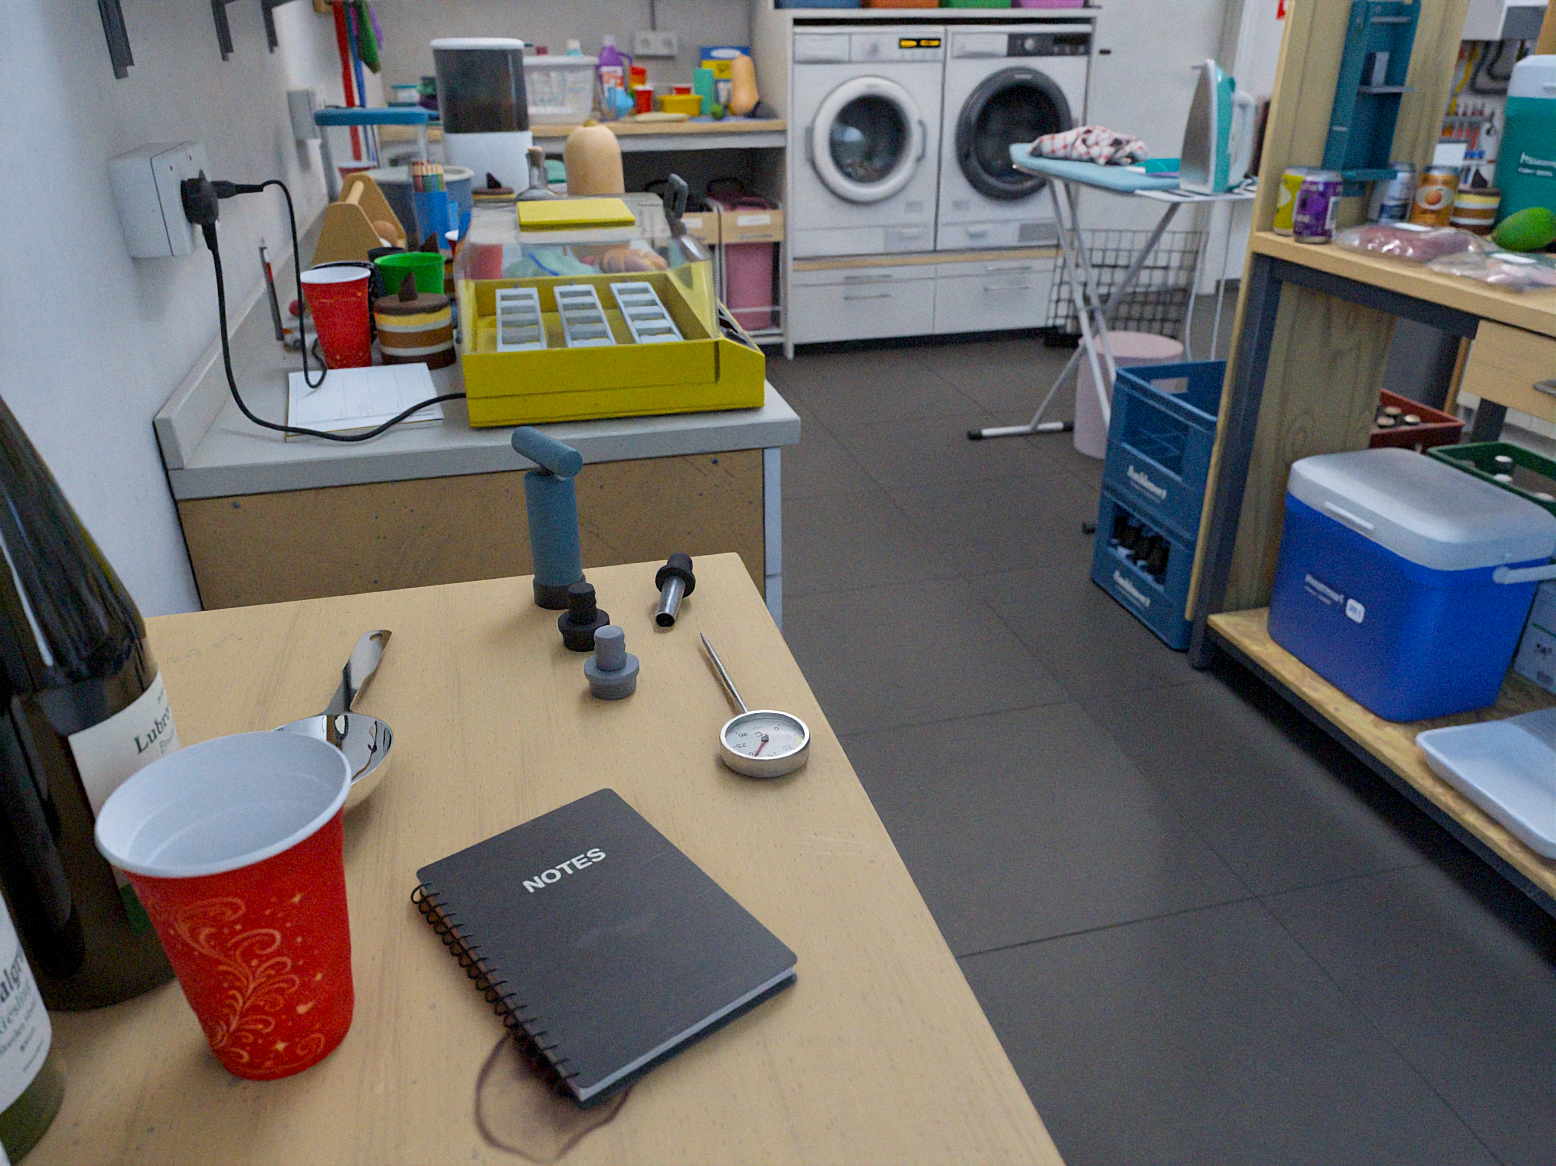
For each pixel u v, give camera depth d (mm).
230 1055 410
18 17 827
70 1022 443
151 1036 436
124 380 968
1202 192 2642
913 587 2807
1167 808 2016
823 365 4624
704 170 4935
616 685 645
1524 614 1952
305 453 1088
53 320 826
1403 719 1992
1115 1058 1531
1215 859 1893
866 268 4636
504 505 1146
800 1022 441
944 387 4340
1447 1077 1501
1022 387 4336
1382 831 1957
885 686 2390
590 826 530
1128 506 2628
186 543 1093
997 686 2388
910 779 2096
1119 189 2740
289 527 1101
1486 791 1743
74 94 927
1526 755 1880
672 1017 428
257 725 630
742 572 802
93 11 1001
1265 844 1927
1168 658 2490
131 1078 419
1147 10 5230
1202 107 2584
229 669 684
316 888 393
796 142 4381
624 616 743
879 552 2993
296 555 1114
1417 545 1869
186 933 377
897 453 3679
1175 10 5262
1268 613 2376
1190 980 1655
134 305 1019
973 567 2909
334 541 1118
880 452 3688
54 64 889
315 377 1283
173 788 413
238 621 739
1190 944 1719
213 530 1084
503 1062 425
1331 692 2096
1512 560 1874
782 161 4447
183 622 738
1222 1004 1614
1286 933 1739
